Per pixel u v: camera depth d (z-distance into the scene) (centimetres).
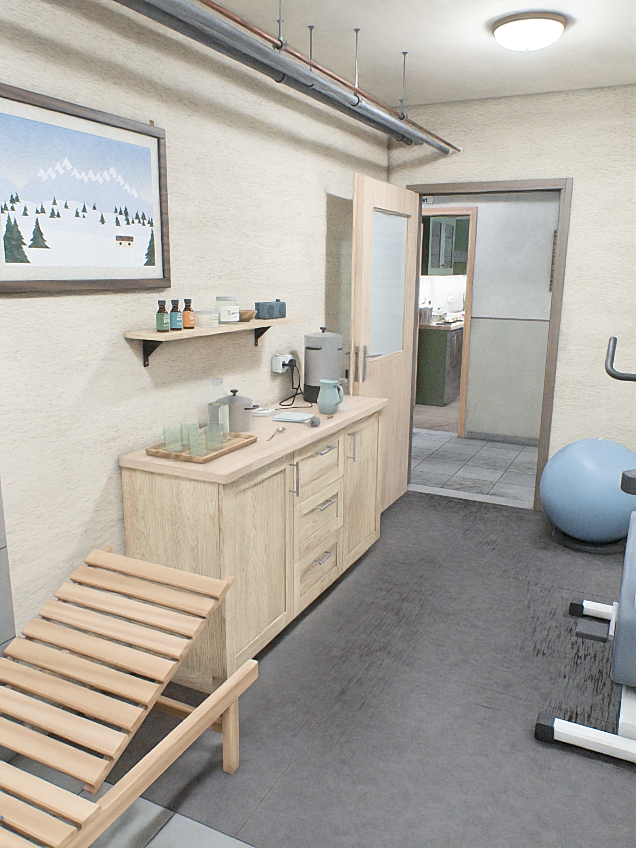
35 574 216.9
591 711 242.8
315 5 266.9
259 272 317.3
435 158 429.8
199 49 261.1
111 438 241.1
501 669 267.7
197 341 280.2
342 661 271.9
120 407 243.5
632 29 289.4
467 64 341.6
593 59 331.2
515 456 572.8
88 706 177.4
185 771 211.8
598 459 368.9
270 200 319.1
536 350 589.7
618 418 412.4
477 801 201.2
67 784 205.9
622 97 378.6
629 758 215.8
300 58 237.0
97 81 217.7
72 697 180.6
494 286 594.7
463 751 222.0
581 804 200.5
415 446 601.2
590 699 249.6
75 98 210.6
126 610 202.0
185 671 253.2
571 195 398.6
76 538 231.2
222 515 230.9
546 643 286.7
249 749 221.7
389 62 339.7
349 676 262.0
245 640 255.2
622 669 230.0
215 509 231.5
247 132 296.1
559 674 264.8
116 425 242.7
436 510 442.8
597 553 377.8
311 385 344.3
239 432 282.2
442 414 734.4
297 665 268.8
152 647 189.2
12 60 189.6
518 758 219.1
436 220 759.4
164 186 248.2
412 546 385.0
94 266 223.5
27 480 210.0
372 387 397.4
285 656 274.9
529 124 402.1
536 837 188.7
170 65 247.5
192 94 260.3
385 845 185.5
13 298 198.3
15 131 191.5
